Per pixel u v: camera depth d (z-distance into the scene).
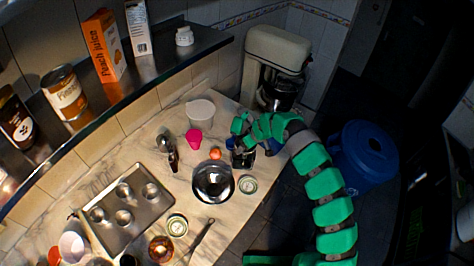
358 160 1.170
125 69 0.564
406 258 1.003
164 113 1.068
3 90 0.249
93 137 0.752
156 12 0.726
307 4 1.686
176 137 1.041
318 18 1.710
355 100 2.783
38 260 0.463
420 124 2.552
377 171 1.100
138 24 0.537
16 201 0.255
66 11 0.414
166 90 1.038
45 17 0.360
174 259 0.638
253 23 1.431
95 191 0.783
